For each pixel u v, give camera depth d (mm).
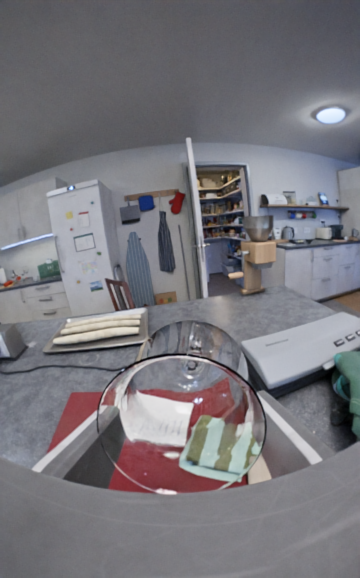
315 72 663
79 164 2151
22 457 211
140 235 2514
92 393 396
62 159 1966
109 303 2050
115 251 2249
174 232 2547
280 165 2390
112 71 771
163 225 2394
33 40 332
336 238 2546
